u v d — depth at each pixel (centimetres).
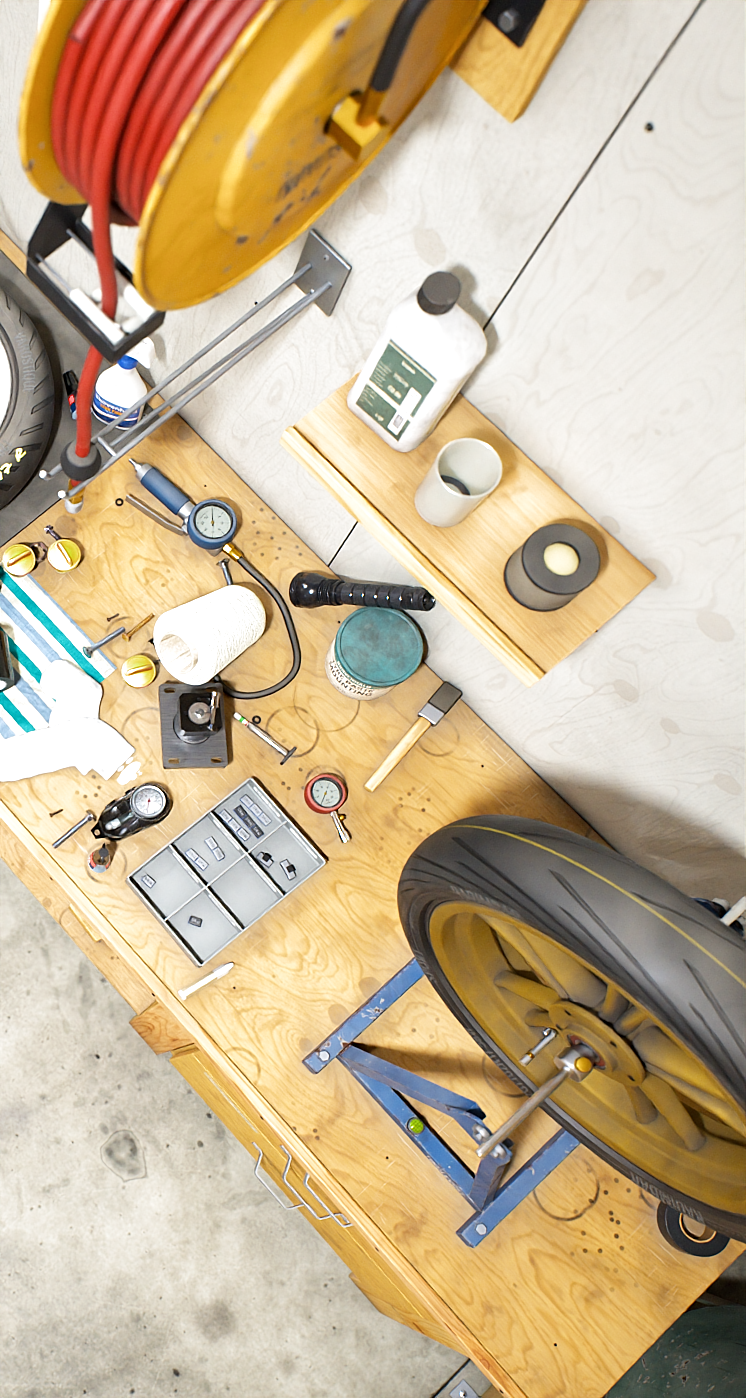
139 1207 278.4
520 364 154.3
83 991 289.1
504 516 161.3
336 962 203.7
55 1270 275.2
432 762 211.8
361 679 205.0
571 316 143.7
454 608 158.7
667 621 163.9
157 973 202.8
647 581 159.5
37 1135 281.6
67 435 224.2
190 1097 284.0
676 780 184.4
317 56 101.1
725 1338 225.6
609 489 156.4
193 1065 241.3
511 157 136.5
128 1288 274.6
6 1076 284.4
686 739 176.5
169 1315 273.5
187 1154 281.2
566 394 151.8
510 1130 162.2
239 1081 199.1
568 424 154.6
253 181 110.0
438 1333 233.9
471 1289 192.7
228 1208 278.7
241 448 217.3
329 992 202.6
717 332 131.0
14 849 275.1
